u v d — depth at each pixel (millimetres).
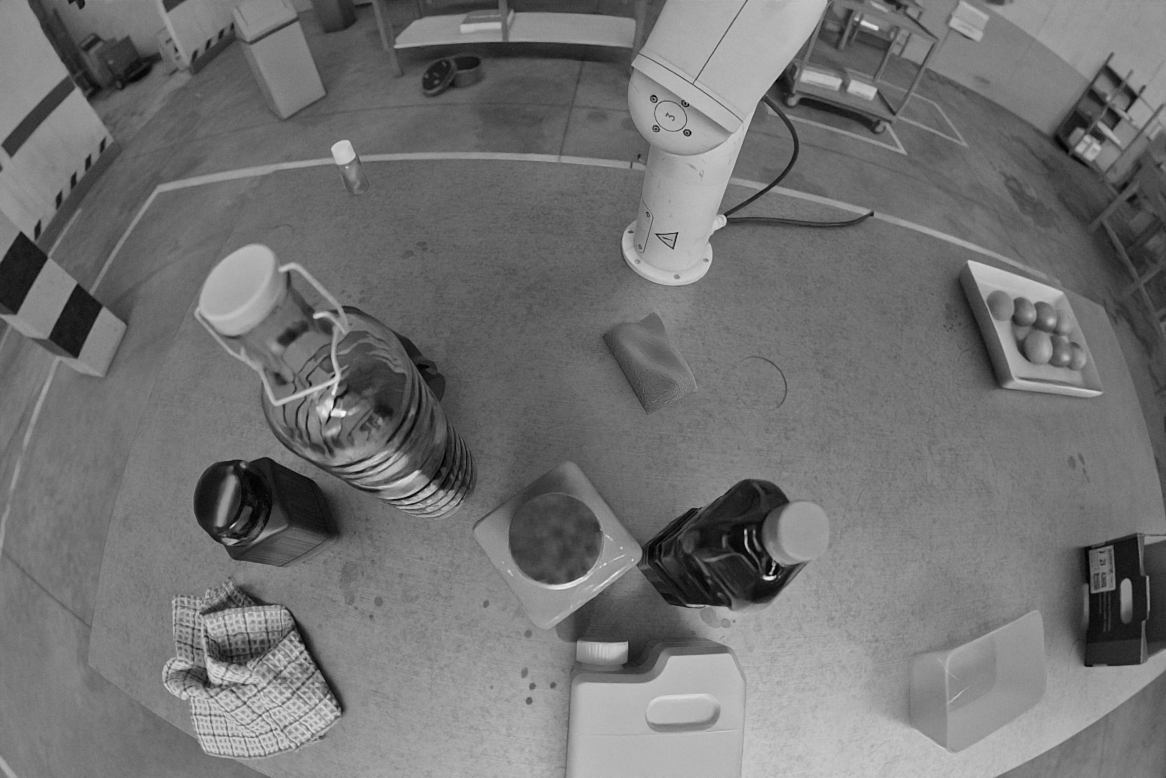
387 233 588
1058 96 2733
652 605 399
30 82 1151
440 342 513
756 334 531
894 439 477
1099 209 2617
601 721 285
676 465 459
